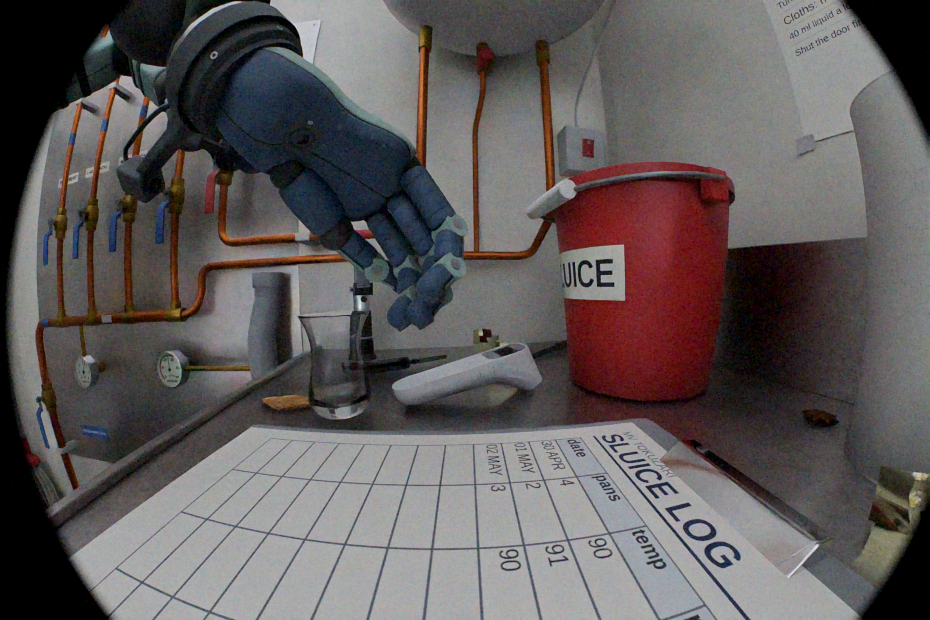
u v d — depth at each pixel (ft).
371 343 1.523
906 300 0.274
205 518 0.331
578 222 0.924
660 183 0.743
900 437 0.264
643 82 1.515
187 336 1.559
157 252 1.457
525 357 0.970
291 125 0.328
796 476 0.402
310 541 0.338
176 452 0.507
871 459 0.319
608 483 0.480
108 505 0.285
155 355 1.510
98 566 0.168
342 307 1.770
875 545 0.184
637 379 0.867
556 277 2.014
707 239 0.763
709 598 0.226
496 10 1.175
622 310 0.859
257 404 0.854
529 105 1.865
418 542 0.360
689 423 0.702
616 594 0.262
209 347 1.600
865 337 0.399
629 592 0.262
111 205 1.317
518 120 1.862
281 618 0.214
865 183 0.356
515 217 1.922
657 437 0.633
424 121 1.339
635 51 1.511
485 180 1.863
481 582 0.297
